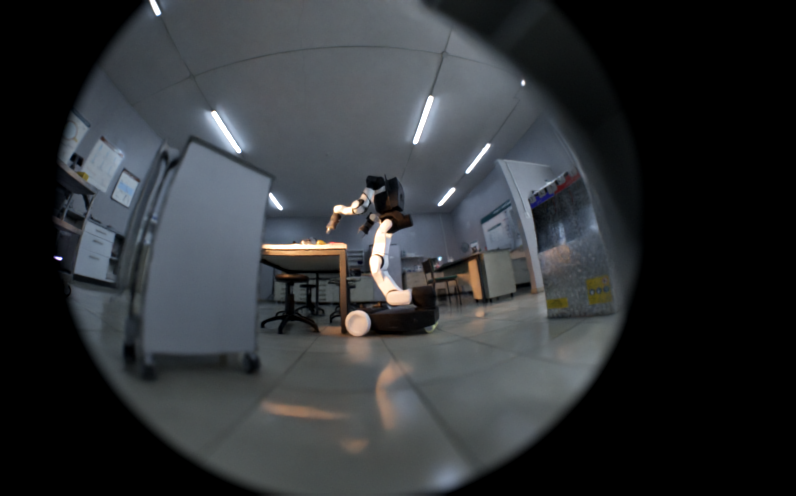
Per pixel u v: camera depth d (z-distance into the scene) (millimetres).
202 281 542
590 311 476
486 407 263
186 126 2848
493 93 2451
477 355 604
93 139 1384
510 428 164
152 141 2724
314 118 3151
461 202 6287
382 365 690
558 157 2368
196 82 2109
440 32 1719
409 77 2419
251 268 714
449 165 4431
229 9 1301
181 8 1053
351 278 2066
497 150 3778
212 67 1968
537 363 359
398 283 5758
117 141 1882
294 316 1580
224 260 632
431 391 413
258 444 195
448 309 2320
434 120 3175
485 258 2420
